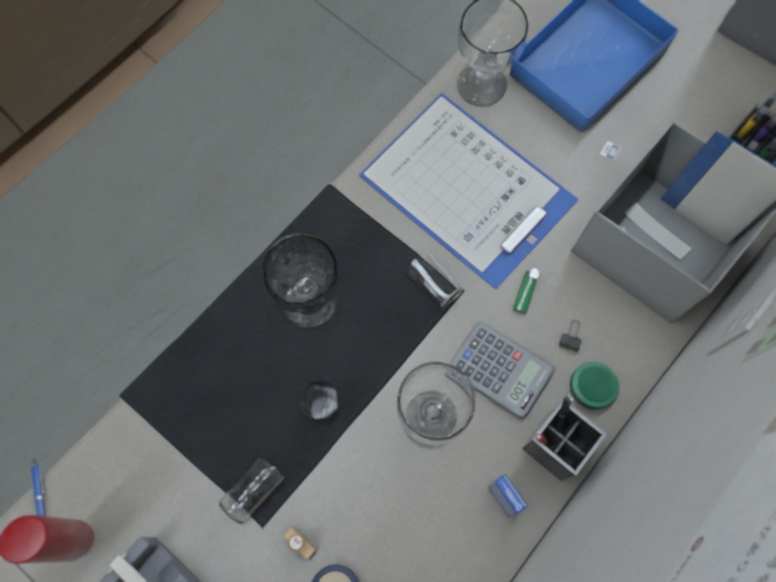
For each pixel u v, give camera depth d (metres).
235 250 2.164
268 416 1.235
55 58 2.090
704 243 1.334
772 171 1.172
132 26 2.234
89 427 2.006
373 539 1.179
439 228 1.339
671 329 1.289
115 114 2.295
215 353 1.267
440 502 1.197
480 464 1.216
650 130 1.407
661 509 0.721
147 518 1.188
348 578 1.139
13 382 2.042
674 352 1.277
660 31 1.445
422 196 1.359
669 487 0.750
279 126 2.291
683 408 0.950
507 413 1.241
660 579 0.594
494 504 1.197
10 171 2.232
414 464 1.214
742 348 0.910
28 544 0.977
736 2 1.401
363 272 1.315
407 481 1.206
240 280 1.307
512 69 1.420
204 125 2.288
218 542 1.177
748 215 1.257
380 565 1.168
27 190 2.214
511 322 1.290
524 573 1.121
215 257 2.157
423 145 1.391
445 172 1.374
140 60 2.354
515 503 1.115
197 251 2.162
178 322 2.096
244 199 2.214
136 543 1.114
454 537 1.181
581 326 1.289
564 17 1.462
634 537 0.735
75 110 2.297
